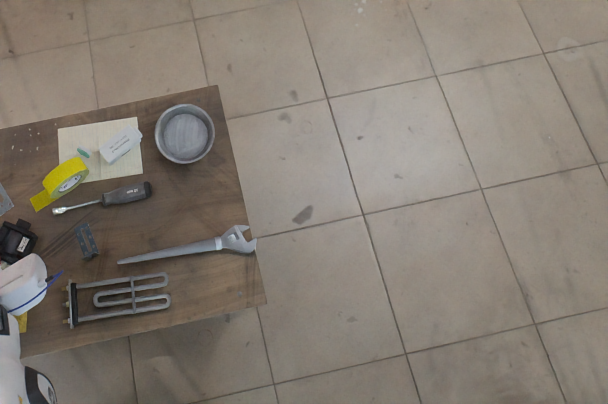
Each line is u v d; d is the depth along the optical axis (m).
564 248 1.977
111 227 1.303
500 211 2.034
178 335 1.916
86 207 1.323
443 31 2.323
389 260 1.984
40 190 1.343
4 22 2.418
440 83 2.234
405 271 1.968
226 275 1.252
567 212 2.024
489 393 1.815
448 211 2.041
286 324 1.917
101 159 1.366
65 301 1.244
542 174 2.080
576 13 2.332
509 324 1.891
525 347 1.862
